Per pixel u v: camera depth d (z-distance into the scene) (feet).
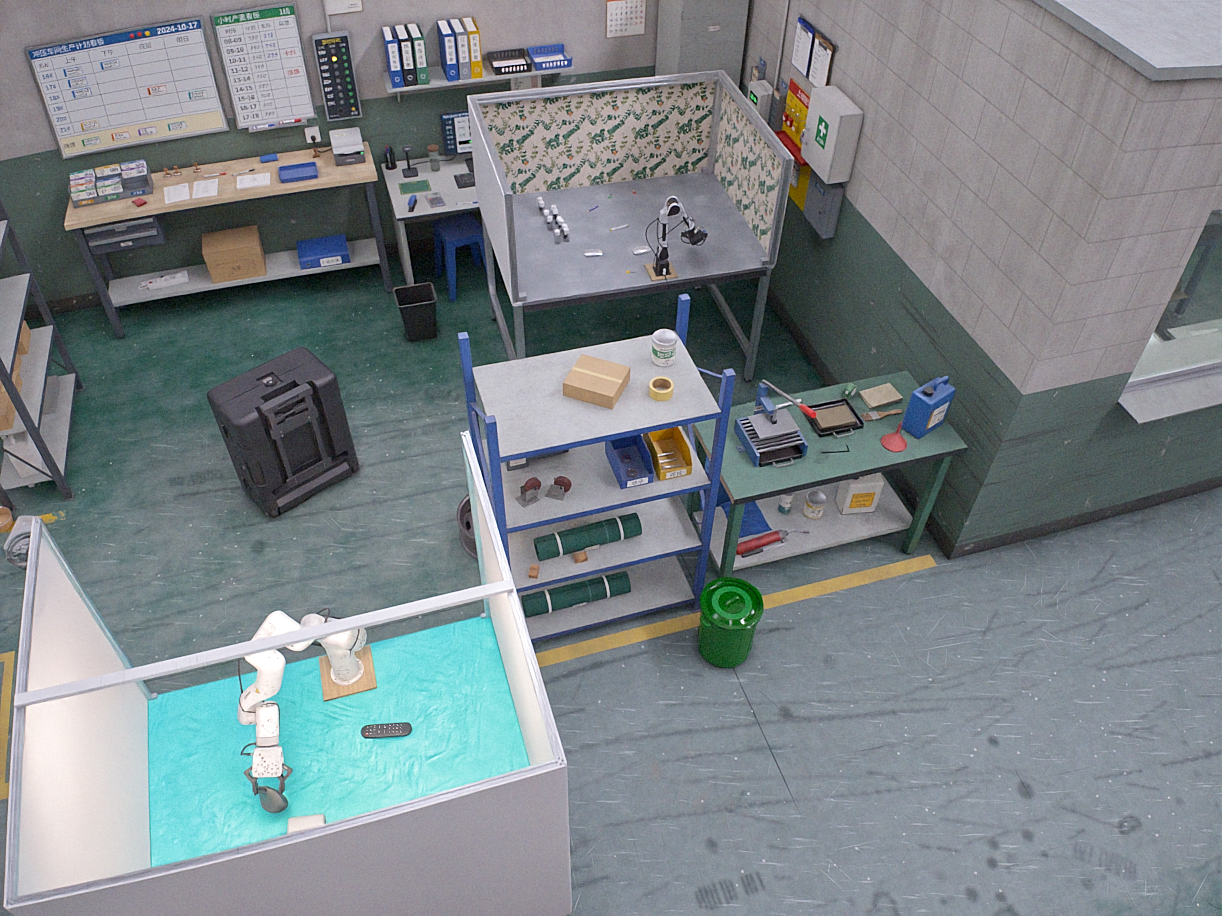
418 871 8.305
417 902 8.792
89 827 8.922
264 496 16.646
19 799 7.389
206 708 11.841
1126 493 17.135
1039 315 13.252
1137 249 12.413
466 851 8.311
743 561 15.866
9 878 6.898
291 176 19.419
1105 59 10.990
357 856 7.737
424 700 11.996
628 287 17.253
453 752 11.526
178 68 18.157
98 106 18.127
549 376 12.956
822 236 18.308
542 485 13.475
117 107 18.277
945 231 14.939
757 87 19.496
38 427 16.231
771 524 16.439
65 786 8.590
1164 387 15.122
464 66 19.218
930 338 15.953
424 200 19.961
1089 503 16.955
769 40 19.229
